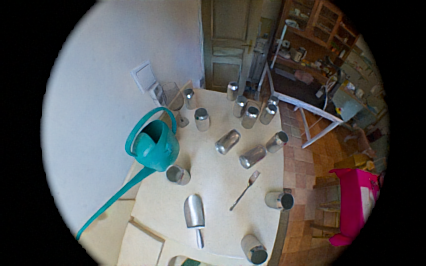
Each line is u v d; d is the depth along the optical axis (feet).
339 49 2.815
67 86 0.257
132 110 0.931
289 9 2.380
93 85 0.452
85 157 0.474
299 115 5.946
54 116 0.207
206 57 4.506
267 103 1.682
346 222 1.105
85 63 0.327
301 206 3.113
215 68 4.988
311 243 2.070
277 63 4.182
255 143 1.551
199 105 1.963
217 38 3.660
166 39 1.011
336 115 2.412
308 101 2.634
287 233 2.583
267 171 1.317
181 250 0.803
